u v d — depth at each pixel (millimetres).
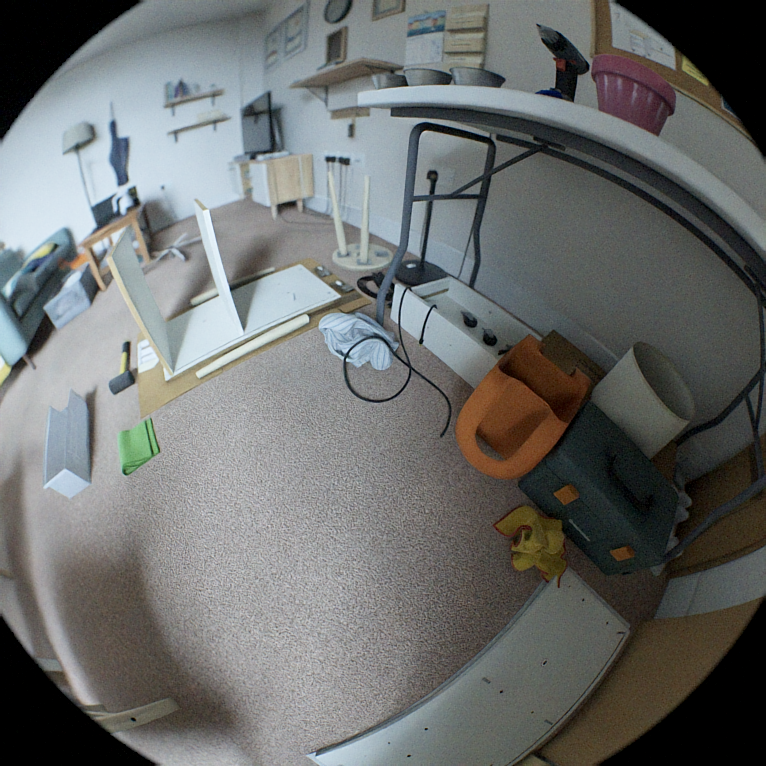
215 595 384
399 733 195
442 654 340
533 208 755
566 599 373
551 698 201
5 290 461
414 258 1313
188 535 460
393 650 350
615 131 136
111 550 372
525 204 770
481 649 339
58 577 231
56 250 1013
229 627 342
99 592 279
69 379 700
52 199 805
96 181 1119
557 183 627
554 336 819
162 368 767
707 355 415
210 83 1189
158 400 683
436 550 495
